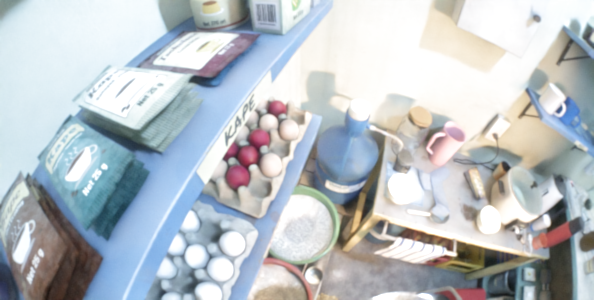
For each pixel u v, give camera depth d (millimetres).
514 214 619
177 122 144
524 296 684
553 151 623
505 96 616
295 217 938
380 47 729
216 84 169
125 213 110
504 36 409
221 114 154
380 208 798
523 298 690
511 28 378
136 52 227
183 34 215
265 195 444
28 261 54
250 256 376
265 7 201
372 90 897
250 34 203
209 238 387
